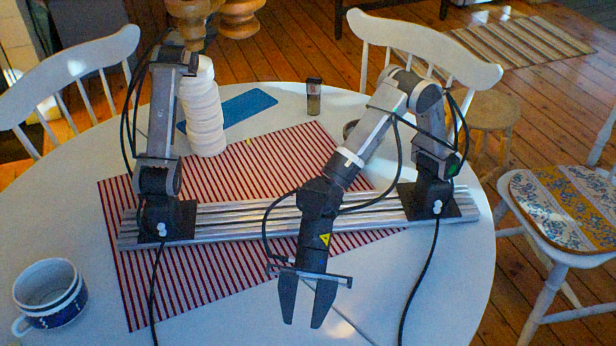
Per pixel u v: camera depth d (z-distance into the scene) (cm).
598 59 329.1
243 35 95.7
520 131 272.1
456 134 102.3
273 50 350.3
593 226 156.8
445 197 115.0
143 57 116.0
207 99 132.0
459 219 120.0
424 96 87.3
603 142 174.5
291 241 117.7
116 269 112.7
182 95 129.7
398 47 171.0
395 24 168.8
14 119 142.0
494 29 364.8
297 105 161.5
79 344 99.1
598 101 292.0
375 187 131.3
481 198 127.2
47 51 289.1
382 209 120.9
